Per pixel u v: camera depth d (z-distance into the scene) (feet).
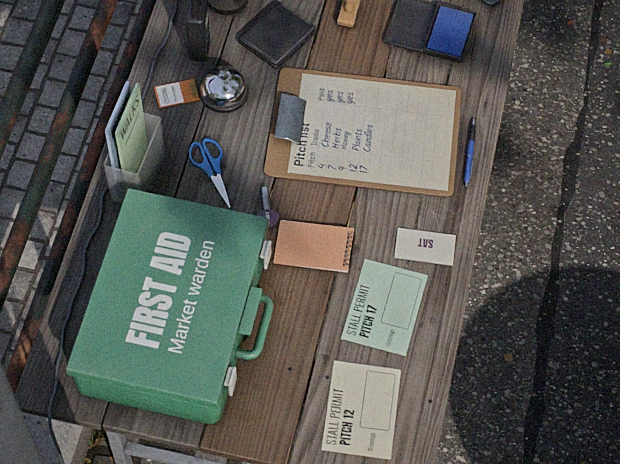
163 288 6.806
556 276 10.090
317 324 7.097
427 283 7.230
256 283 7.086
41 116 10.202
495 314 9.927
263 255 6.954
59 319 7.073
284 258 7.256
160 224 6.985
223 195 7.440
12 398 3.897
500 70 7.918
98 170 7.519
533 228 10.286
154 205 7.038
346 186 7.509
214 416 6.717
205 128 7.671
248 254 6.914
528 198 10.413
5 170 9.965
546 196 10.426
